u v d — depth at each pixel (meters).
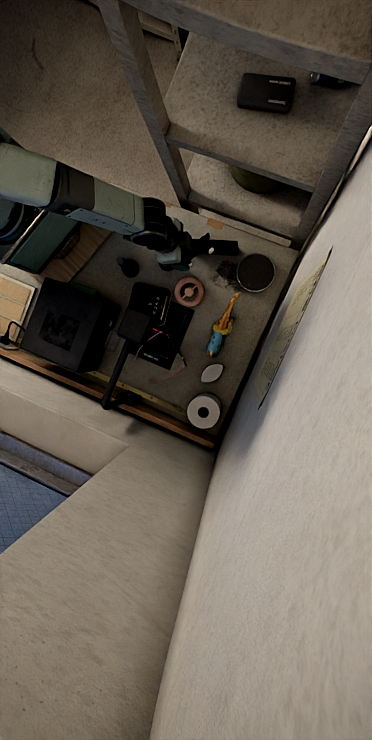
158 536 0.556
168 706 0.262
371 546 0.097
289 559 0.153
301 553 0.143
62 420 0.881
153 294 1.125
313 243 0.872
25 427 0.895
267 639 0.137
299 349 0.371
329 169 0.654
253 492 0.290
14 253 0.969
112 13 0.514
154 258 1.151
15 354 1.141
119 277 1.169
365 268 0.242
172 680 0.282
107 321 1.101
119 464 0.744
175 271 1.143
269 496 0.234
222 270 1.122
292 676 0.109
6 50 2.087
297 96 0.742
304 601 0.121
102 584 0.417
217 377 1.107
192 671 0.231
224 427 1.303
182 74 0.773
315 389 0.235
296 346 0.402
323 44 0.434
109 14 0.518
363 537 0.103
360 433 0.137
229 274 1.119
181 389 1.154
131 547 0.505
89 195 0.597
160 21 1.832
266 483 0.258
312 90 0.737
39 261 1.074
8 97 2.098
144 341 0.886
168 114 0.780
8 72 2.091
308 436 0.204
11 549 0.411
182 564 0.513
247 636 0.160
